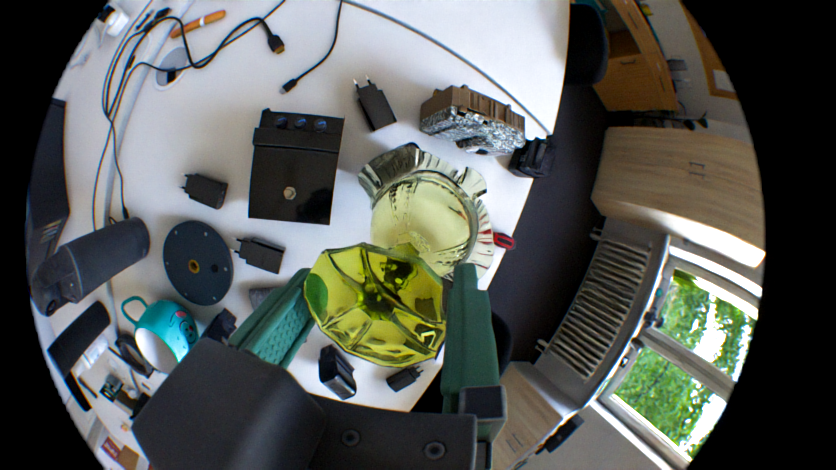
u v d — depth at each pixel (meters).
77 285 0.068
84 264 0.086
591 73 0.333
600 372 1.187
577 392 1.285
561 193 1.435
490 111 0.261
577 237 1.626
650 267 1.091
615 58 0.785
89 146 0.123
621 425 0.776
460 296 0.089
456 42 0.304
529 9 0.311
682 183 0.678
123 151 0.185
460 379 0.056
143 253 0.228
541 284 1.600
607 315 1.279
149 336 0.217
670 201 0.789
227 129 0.256
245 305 0.327
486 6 0.291
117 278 0.223
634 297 1.116
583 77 0.354
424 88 0.321
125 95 0.143
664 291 0.984
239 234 0.300
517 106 0.372
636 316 1.091
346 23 0.257
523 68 0.348
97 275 0.111
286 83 0.259
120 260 0.164
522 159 0.391
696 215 0.554
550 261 1.567
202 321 0.308
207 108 0.235
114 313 0.222
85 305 0.164
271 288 0.322
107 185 0.173
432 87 0.324
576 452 0.919
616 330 1.164
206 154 0.255
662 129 0.823
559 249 1.571
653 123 1.028
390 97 0.312
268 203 0.251
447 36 0.297
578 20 0.347
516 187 0.414
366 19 0.262
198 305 0.300
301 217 0.266
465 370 0.057
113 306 0.221
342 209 0.337
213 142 0.254
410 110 0.325
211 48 0.202
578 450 0.917
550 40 0.346
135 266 0.240
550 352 1.748
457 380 0.056
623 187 1.225
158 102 0.194
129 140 0.186
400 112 0.322
